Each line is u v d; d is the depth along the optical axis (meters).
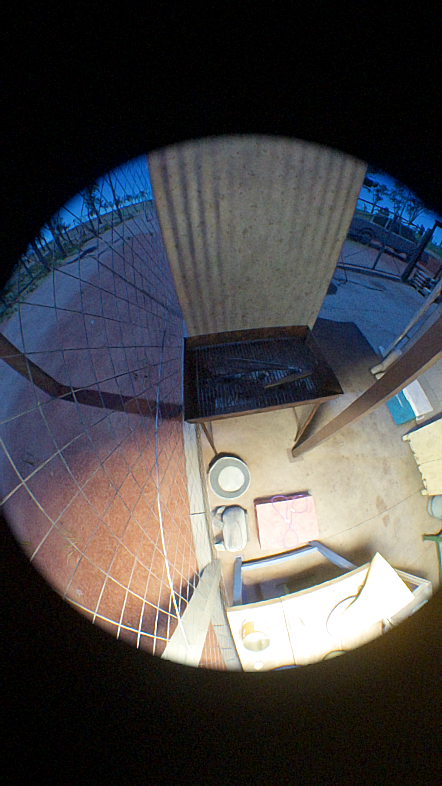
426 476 1.218
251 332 1.044
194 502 1.222
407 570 0.921
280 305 1.224
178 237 0.682
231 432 1.568
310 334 1.055
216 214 0.622
